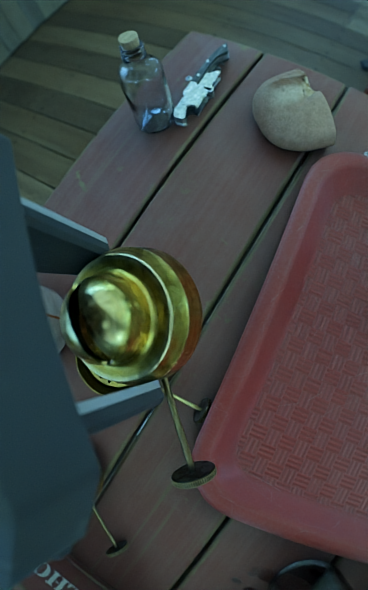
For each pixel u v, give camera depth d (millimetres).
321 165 241
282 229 261
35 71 1287
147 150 286
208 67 283
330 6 1187
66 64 1267
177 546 228
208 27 1217
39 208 96
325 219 253
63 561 221
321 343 240
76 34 1306
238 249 262
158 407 249
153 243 270
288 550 219
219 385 246
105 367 123
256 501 213
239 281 257
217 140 280
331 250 251
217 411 220
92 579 222
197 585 221
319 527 202
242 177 272
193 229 268
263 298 229
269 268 257
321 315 244
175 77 299
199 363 251
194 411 245
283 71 288
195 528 230
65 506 51
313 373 238
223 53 284
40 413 53
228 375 223
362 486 219
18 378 52
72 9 1358
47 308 222
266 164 271
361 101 274
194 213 270
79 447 57
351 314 241
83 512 58
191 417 245
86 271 123
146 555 229
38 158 1179
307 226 237
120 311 102
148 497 237
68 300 106
